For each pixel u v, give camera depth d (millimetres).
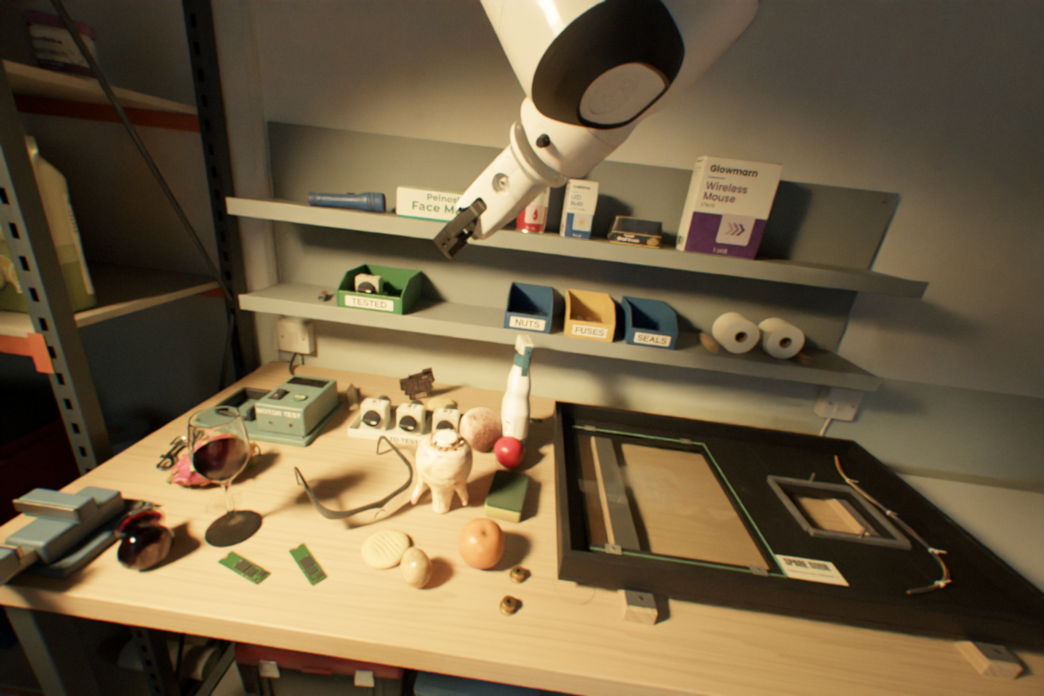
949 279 977
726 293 1014
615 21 214
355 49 906
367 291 944
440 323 912
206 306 1149
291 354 1181
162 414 1290
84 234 1103
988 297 985
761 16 832
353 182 990
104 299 844
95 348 1224
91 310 783
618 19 214
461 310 1015
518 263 1028
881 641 574
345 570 585
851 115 879
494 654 502
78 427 761
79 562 542
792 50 847
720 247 871
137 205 1064
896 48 833
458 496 748
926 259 966
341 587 561
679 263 829
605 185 950
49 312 662
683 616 576
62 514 537
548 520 717
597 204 966
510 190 391
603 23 214
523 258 1022
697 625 566
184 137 997
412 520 684
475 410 855
